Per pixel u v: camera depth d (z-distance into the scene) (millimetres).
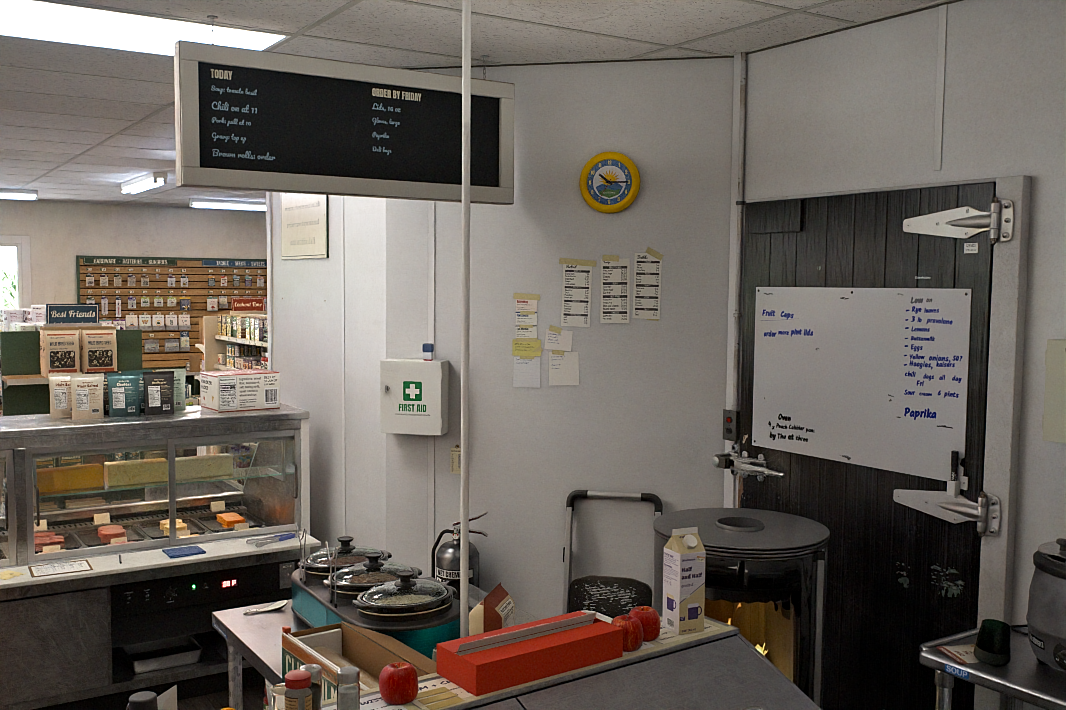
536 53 3964
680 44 3784
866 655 3483
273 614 3200
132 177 8853
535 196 4165
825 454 3596
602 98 4079
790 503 3747
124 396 4467
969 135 3144
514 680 2054
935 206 3203
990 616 3094
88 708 4351
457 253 4252
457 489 4326
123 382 4471
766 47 3818
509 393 4248
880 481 3411
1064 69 2891
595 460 4191
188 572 4487
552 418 4216
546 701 2048
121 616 4371
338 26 3572
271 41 3780
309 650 2390
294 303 5243
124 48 3914
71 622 4240
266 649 2895
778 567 3043
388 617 2748
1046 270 2955
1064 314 2915
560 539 4246
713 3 3241
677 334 4083
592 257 4133
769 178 3838
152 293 12326
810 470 3663
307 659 2384
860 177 3490
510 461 4268
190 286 12560
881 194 3369
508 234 4200
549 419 4219
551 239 4164
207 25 3545
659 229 4069
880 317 3383
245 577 4634
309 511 4768
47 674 4204
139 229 12228
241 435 4580
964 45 3148
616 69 4059
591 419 4182
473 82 3961
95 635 4294
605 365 4154
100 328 6419
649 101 4041
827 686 3630
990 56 3078
